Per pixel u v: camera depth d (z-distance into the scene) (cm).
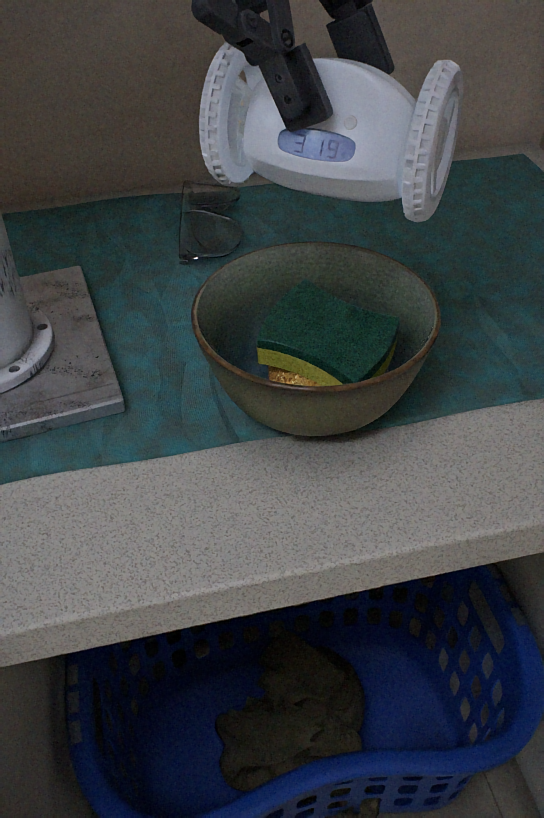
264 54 40.6
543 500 52.9
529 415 59.2
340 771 95.9
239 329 61.8
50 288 70.3
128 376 63.1
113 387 59.9
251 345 62.6
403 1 82.0
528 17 86.2
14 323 59.7
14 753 79.6
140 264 75.8
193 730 132.7
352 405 51.0
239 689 138.1
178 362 64.4
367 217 82.1
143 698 130.8
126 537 51.0
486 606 130.5
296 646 130.6
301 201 84.9
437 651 134.7
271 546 50.3
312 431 53.9
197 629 146.6
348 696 128.7
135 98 82.1
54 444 57.2
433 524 51.5
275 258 62.2
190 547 50.4
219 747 130.5
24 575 48.9
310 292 56.9
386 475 54.8
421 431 58.1
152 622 48.6
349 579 50.6
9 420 57.3
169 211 83.6
